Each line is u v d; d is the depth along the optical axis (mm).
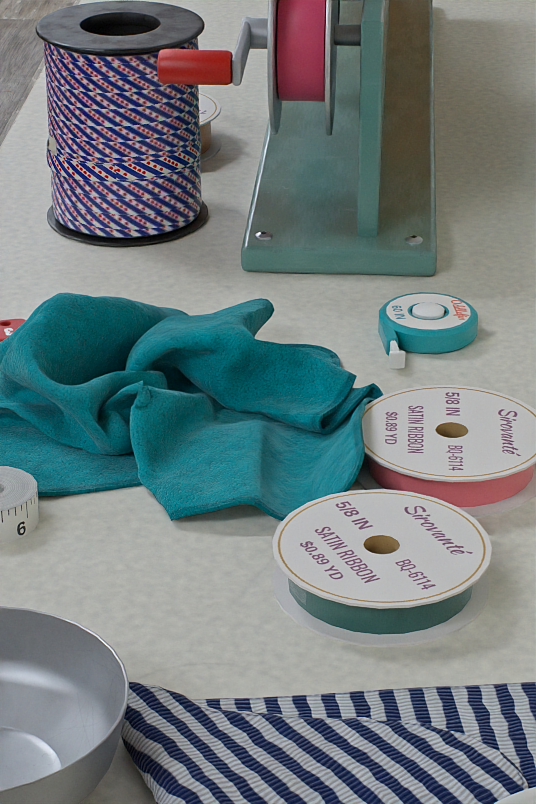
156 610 788
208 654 760
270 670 751
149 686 719
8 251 1112
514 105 1333
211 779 675
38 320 911
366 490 834
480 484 852
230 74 1035
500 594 797
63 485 872
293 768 687
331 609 772
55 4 4776
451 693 731
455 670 750
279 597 794
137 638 770
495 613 785
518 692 732
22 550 828
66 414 916
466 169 1225
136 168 1098
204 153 1248
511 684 736
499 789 678
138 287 1067
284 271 1081
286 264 1078
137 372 913
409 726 708
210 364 928
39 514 854
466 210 1165
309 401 925
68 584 805
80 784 647
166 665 754
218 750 692
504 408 900
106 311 937
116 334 941
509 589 801
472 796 675
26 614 717
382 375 973
